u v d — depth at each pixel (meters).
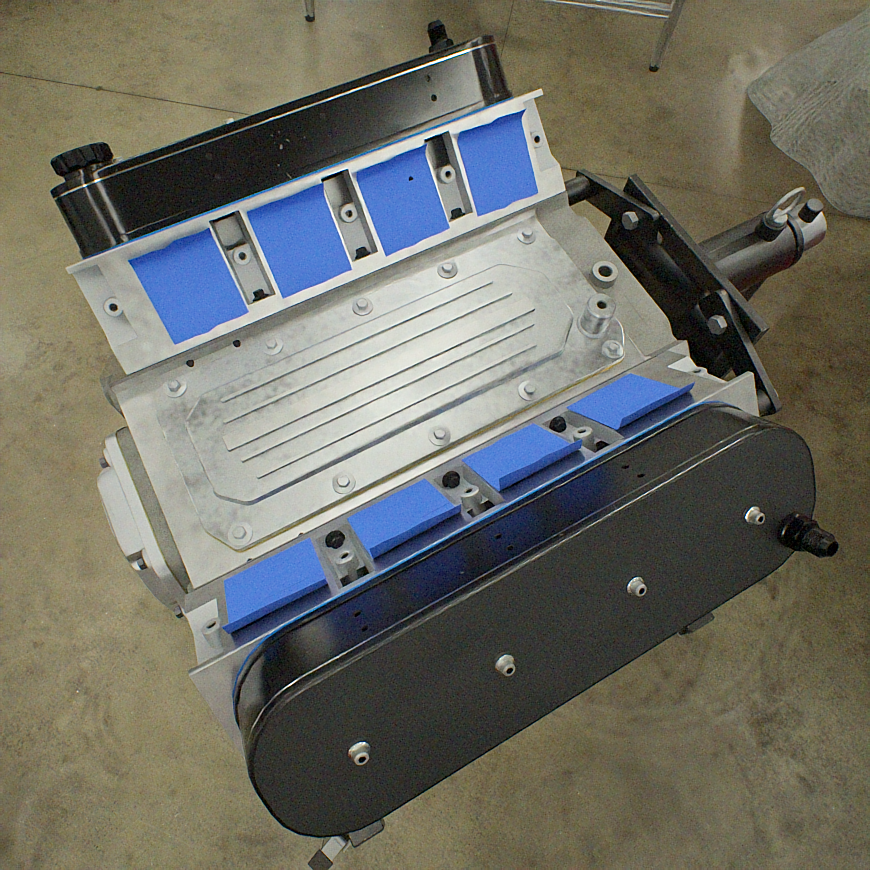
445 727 0.449
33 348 1.777
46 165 2.039
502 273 0.670
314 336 0.641
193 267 0.602
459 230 0.686
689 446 0.486
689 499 0.472
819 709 1.470
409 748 0.443
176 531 0.568
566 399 0.632
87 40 2.273
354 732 0.422
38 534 1.573
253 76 2.227
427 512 0.518
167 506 0.577
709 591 0.509
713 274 0.734
